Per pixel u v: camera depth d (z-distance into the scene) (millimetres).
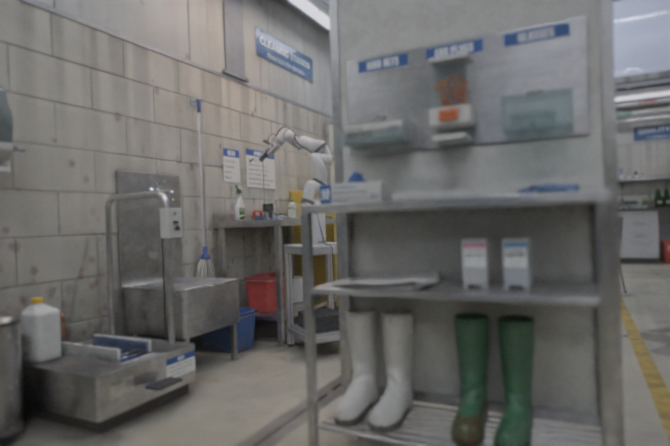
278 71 4491
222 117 3766
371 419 1708
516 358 1624
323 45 5306
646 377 2517
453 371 1904
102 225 2797
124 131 2948
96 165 2772
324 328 3131
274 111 4415
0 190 2309
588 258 1685
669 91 7847
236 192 3630
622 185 8402
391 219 2004
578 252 1698
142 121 3072
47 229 2508
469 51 1835
